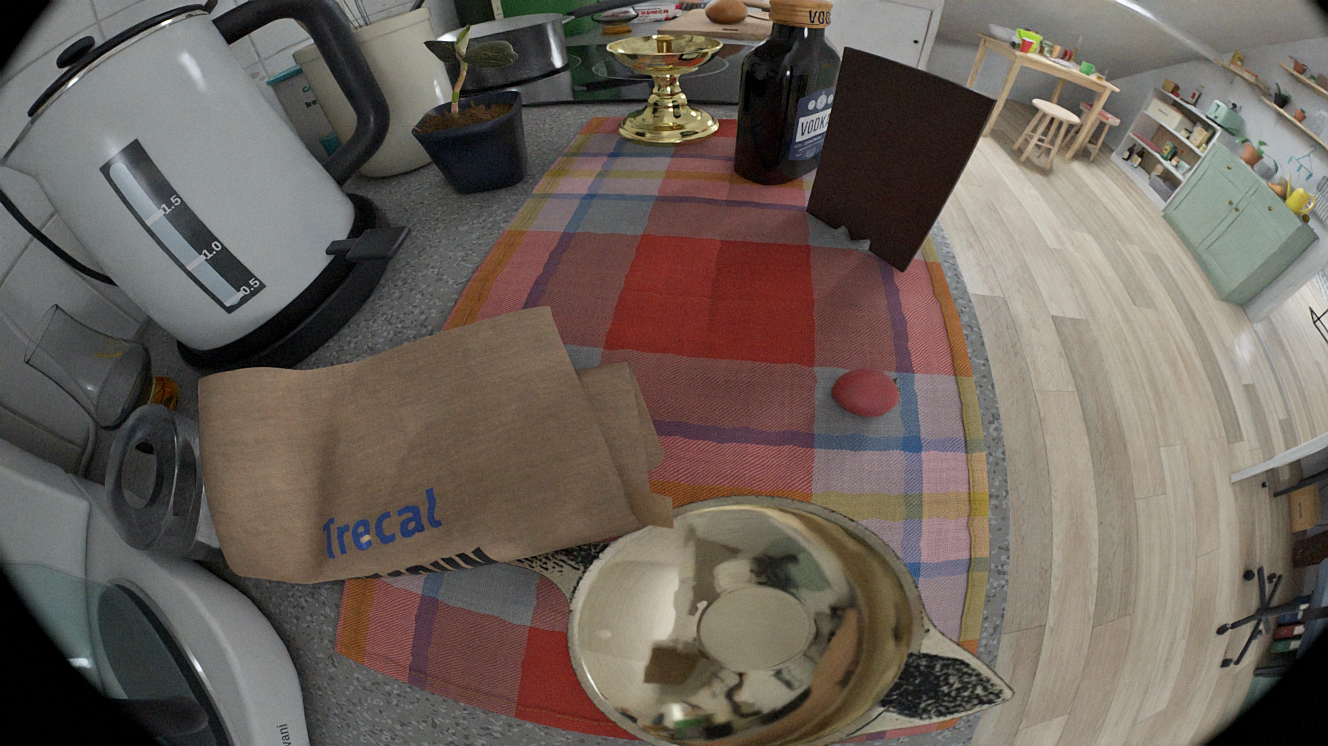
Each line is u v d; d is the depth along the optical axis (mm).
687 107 295
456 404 155
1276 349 1076
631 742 80
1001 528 131
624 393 159
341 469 138
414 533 116
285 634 91
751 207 251
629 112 347
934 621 108
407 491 130
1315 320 1138
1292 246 790
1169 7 787
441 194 275
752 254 224
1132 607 567
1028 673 525
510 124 231
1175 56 1242
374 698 79
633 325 197
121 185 73
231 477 109
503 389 158
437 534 115
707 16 573
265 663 65
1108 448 935
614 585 106
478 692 91
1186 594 514
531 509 115
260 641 73
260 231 144
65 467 93
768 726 56
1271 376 976
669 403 172
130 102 57
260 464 121
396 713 76
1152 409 995
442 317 204
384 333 198
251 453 120
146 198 86
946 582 118
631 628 97
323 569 107
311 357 188
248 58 224
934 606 112
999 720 433
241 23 94
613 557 110
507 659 102
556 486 122
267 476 121
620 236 236
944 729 72
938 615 110
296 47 274
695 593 105
